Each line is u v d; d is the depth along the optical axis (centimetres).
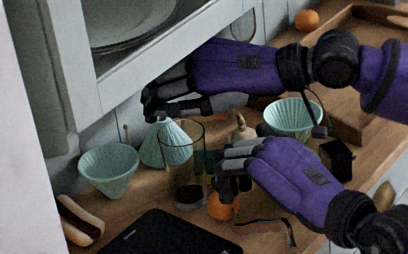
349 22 206.9
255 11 195.7
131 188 162.6
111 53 129.7
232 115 179.9
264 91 150.8
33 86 114.6
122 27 132.6
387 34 199.9
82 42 110.3
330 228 126.3
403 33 199.5
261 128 147.3
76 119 113.6
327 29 202.2
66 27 107.1
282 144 135.5
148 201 158.7
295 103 167.5
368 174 158.4
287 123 168.0
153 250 144.6
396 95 145.0
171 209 156.0
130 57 119.7
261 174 130.5
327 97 180.1
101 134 163.6
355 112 174.3
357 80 147.6
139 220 151.6
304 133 160.2
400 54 144.8
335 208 125.8
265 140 137.4
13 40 111.7
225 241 144.5
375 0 215.6
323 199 127.7
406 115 147.6
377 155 162.9
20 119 102.9
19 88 101.4
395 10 200.0
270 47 154.2
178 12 138.9
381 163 160.8
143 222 151.0
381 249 120.1
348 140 166.7
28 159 106.0
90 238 146.8
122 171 161.0
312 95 181.4
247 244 146.0
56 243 115.0
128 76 119.9
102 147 161.1
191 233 147.2
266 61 151.4
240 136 169.9
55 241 114.7
